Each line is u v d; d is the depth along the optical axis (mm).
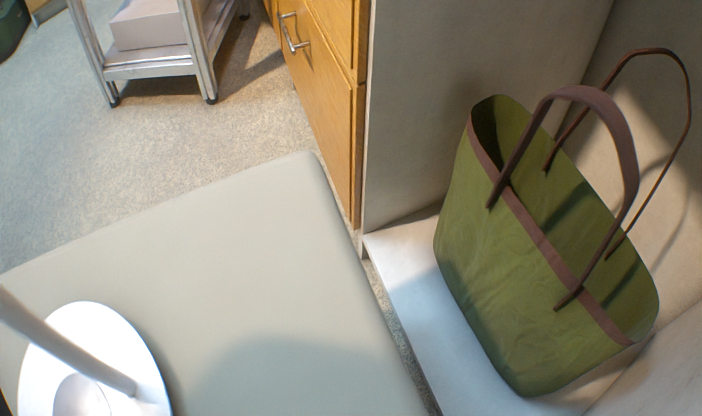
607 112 244
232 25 1234
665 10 465
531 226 412
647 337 611
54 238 737
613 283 437
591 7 541
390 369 257
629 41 567
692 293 521
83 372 153
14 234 714
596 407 506
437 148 628
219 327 261
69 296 250
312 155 360
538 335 442
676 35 459
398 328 726
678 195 536
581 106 741
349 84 489
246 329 262
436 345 613
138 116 984
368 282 301
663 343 496
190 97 1033
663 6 466
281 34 938
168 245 292
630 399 402
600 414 454
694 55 434
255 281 284
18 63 1159
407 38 432
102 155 898
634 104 598
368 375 252
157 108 1004
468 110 592
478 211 498
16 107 995
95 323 228
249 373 245
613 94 644
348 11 408
